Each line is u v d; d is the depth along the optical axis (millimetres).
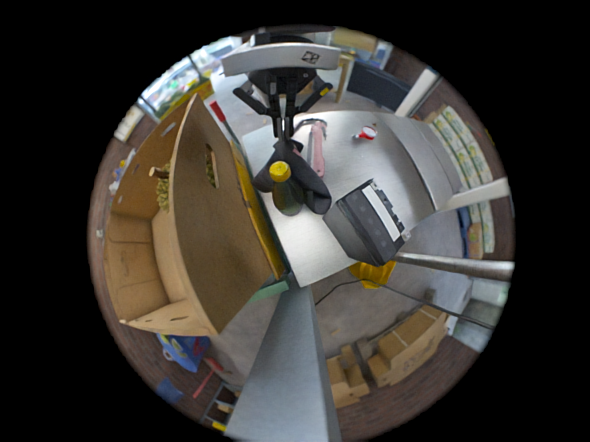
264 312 973
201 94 907
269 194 341
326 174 343
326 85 74
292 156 173
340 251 335
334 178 342
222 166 194
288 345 130
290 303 272
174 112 78
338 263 333
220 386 722
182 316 97
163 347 472
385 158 346
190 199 88
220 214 144
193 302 60
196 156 105
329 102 1065
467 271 79
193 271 69
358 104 1068
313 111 1053
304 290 322
